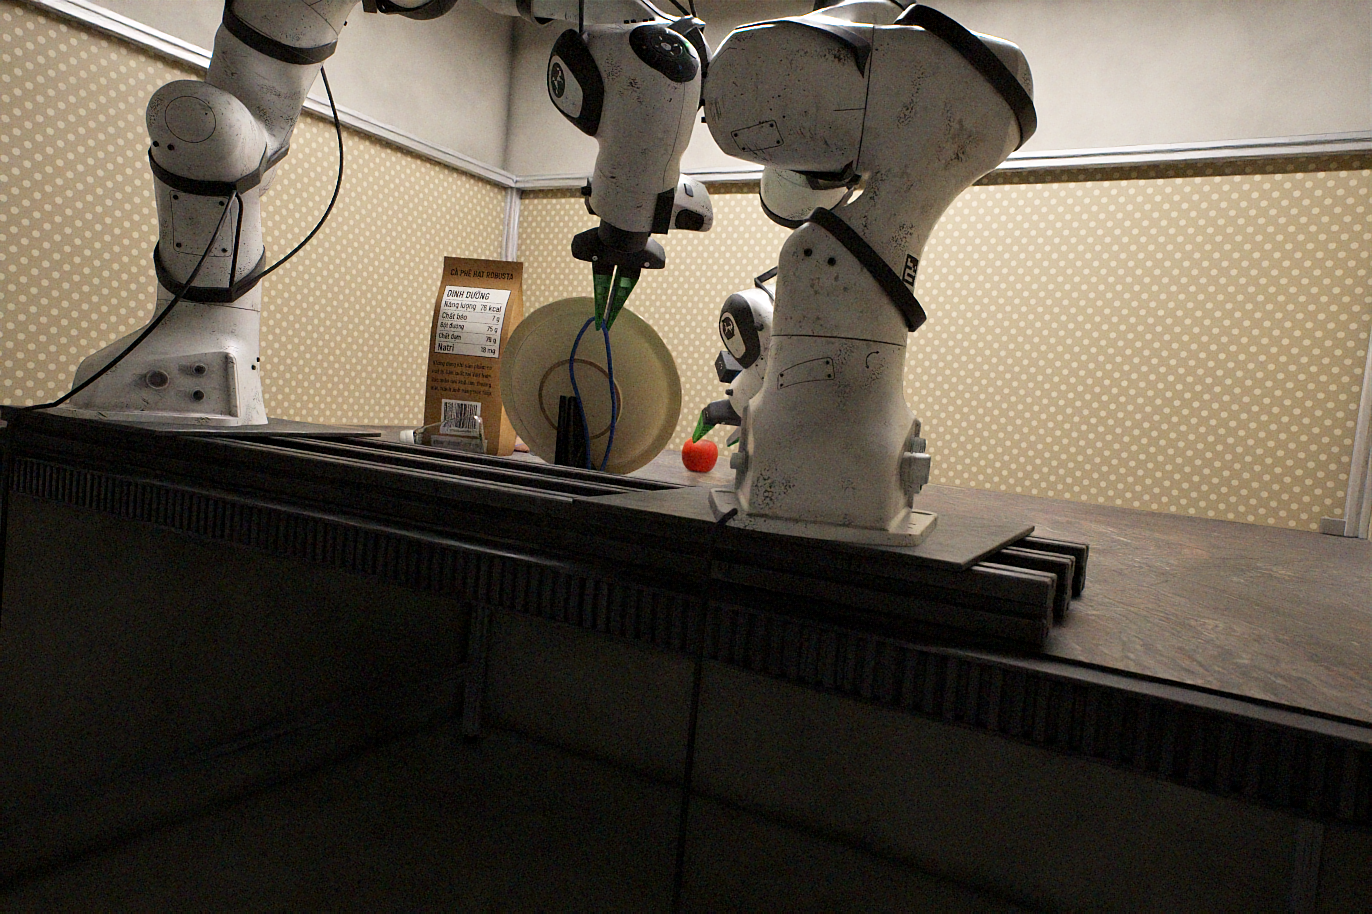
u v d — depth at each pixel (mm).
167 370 1059
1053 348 1755
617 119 869
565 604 676
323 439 1163
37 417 1090
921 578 589
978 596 579
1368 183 1527
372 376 2049
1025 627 559
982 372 1818
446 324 1516
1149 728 490
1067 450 1745
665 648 632
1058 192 1749
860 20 774
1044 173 1761
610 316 1073
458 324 1512
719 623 616
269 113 1143
